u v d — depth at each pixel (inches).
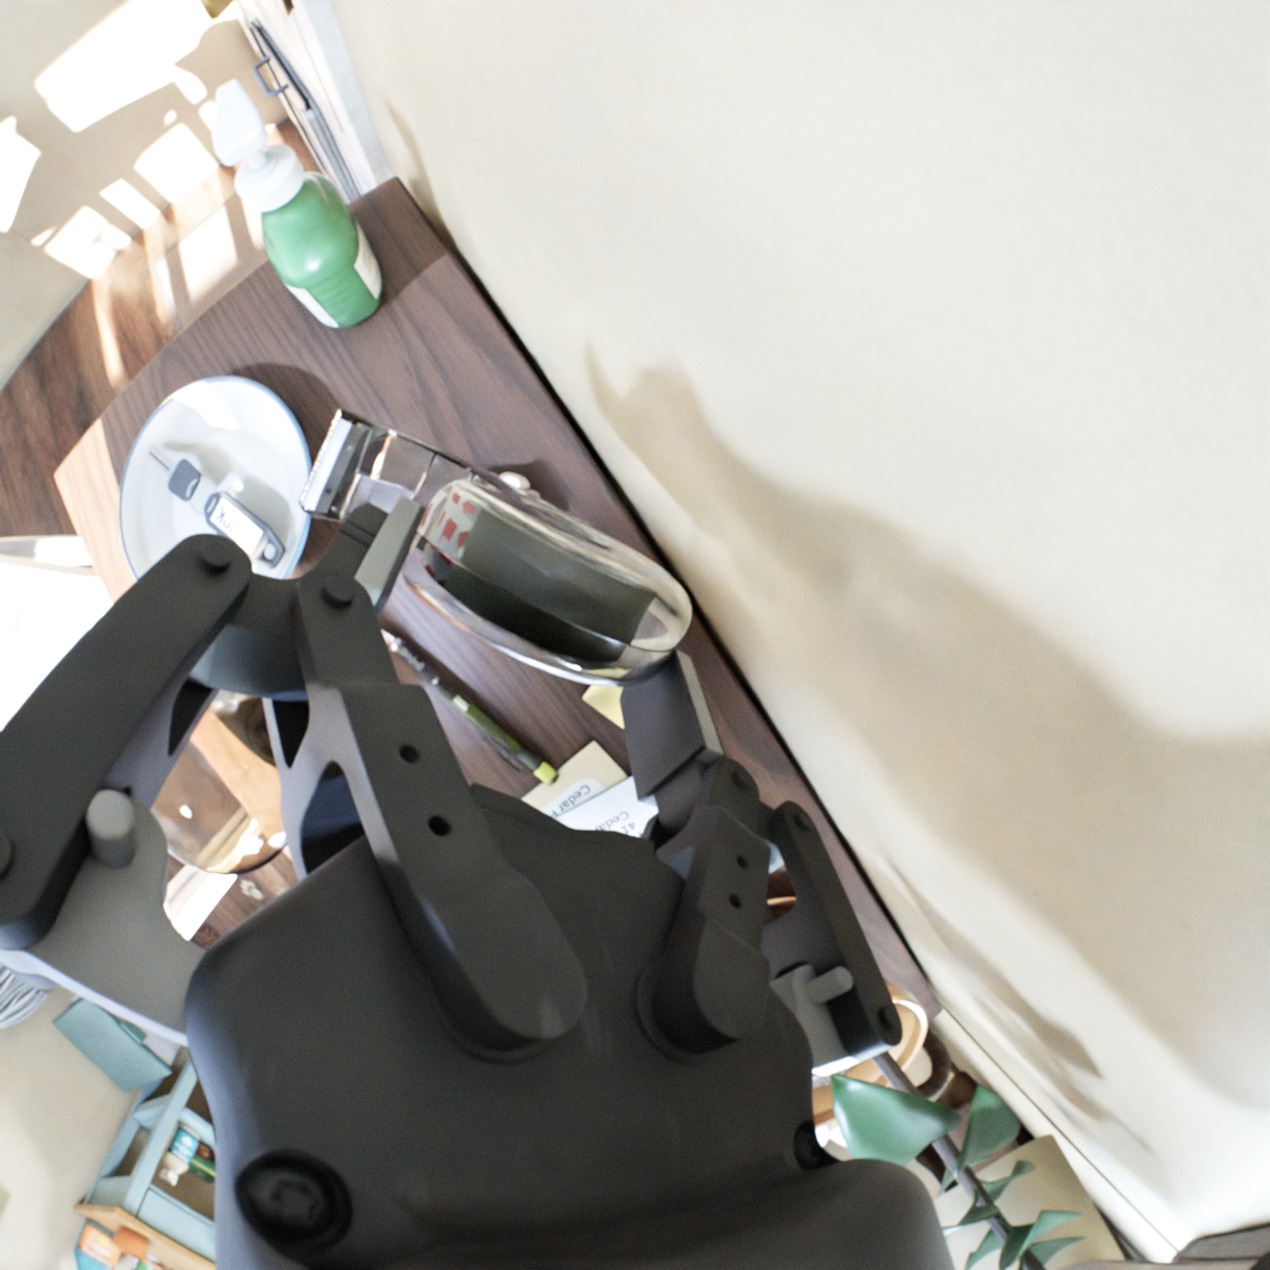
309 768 2.36
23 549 15.25
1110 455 1.98
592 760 13.80
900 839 10.08
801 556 6.39
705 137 2.80
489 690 13.15
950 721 5.28
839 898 3.95
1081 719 3.20
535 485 12.73
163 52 15.04
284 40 12.01
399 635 12.52
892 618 5.22
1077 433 2.10
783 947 3.78
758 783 15.02
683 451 7.75
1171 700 2.28
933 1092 15.98
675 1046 2.05
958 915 9.21
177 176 28.06
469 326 11.83
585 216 5.10
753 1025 2.08
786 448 5.04
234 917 41.25
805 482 5.14
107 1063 23.74
